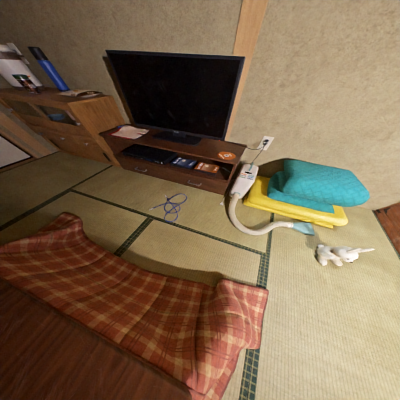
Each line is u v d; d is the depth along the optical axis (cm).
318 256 82.0
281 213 103.4
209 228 94.9
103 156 127.9
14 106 111.9
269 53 59.4
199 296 64.2
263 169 116.1
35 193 111.2
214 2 52.9
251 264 79.0
